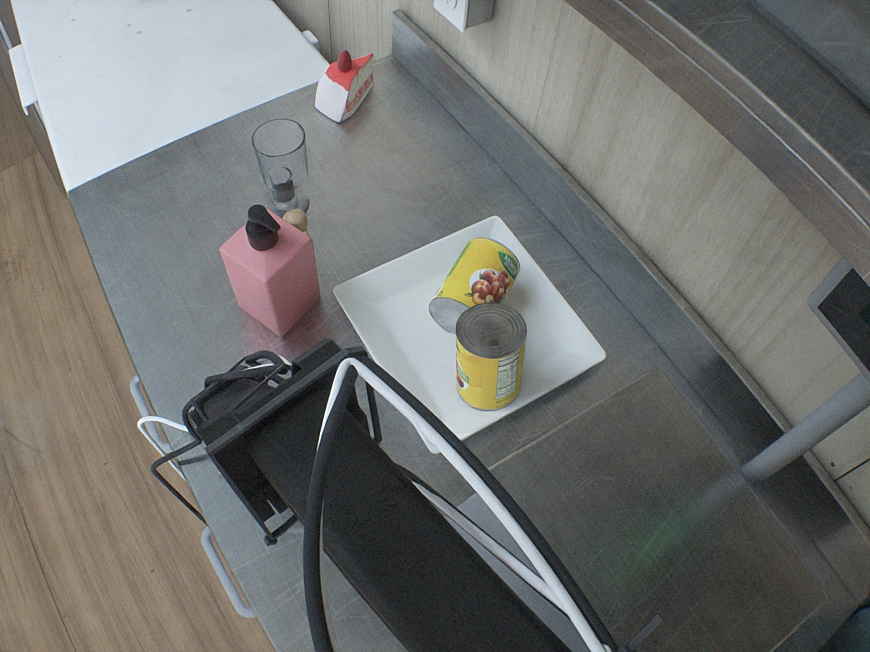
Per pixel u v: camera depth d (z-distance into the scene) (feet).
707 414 2.628
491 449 2.526
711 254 2.325
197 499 2.372
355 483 1.024
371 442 1.069
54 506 5.143
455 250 2.911
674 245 2.487
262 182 3.141
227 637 4.735
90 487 5.257
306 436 1.069
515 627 0.898
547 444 2.180
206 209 3.048
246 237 2.444
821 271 1.895
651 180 2.430
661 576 1.965
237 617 4.820
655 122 2.261
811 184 0.878
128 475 5.337
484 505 2.144
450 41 3.179
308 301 2.737
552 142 2.871
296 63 3.844
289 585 2.236
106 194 3.081
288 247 2.437
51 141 3.505
